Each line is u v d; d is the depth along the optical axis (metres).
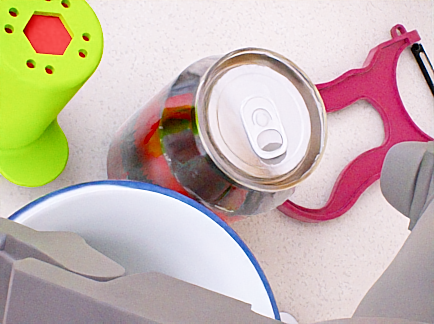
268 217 0.378
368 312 0.094
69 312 0.114
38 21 0.242
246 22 0.401
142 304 0.114
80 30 0.244
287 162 0.274
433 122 0.443
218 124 0.266
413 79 0.444
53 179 0.311
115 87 0.358
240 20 0.400
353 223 0.400
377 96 0.422
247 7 0.404
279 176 0.271
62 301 0.115
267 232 0.376
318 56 0.417
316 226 0.389
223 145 0.264
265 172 0.269
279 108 0.279
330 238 0.391
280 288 0.371
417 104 0.441
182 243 0.237
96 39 0.246
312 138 0.284
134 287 0.121
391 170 0.224
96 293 0.115
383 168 0.232
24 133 0.284
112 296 0.115
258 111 0.273
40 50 0.240
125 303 0.113
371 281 0.396
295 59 0.410
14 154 0.306
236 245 0.231
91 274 0.123
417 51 0.445
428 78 0.443
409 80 0.443
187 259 0.243
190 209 0.227
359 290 0.392
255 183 0.262
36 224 0.209
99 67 0.357
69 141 0.342
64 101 0.256
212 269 0.239
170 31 0.379
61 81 0.237
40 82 0.234
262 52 0.277
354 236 0.398
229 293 0.238
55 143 0.314
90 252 0.135
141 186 0.222
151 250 0.250
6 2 0.235
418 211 0.208
